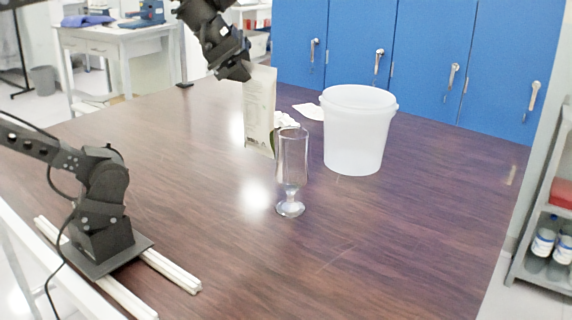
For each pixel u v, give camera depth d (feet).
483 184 3.401
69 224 2.326
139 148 3.889
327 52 5.642
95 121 4.495
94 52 8.948
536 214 5.172
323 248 2.628
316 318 2.100
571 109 5.025
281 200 3.133
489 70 4.463
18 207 2.905
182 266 2.436
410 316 2.104
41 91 13.398
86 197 2.144
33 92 13.961
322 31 5.578
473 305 2.157
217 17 2.164
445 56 4.717
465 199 3.180
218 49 2.168
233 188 3.274
